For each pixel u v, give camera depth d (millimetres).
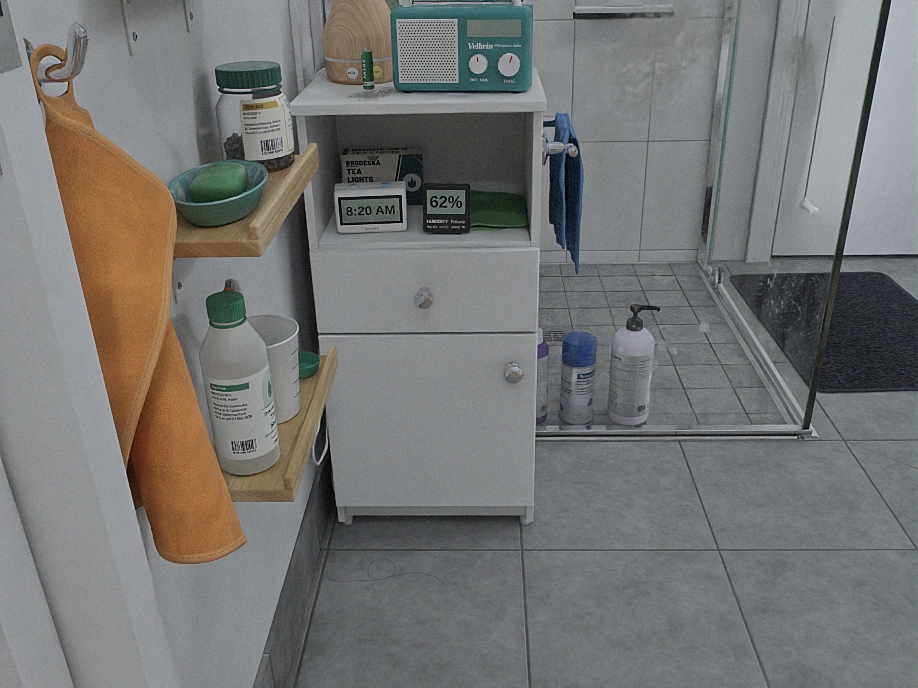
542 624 1173
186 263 764
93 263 500
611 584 1240
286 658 1093
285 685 1088
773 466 1491
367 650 1138
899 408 1653
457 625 1175
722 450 1538
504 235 1161
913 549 1292
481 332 1195
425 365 1212
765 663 1104
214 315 722
